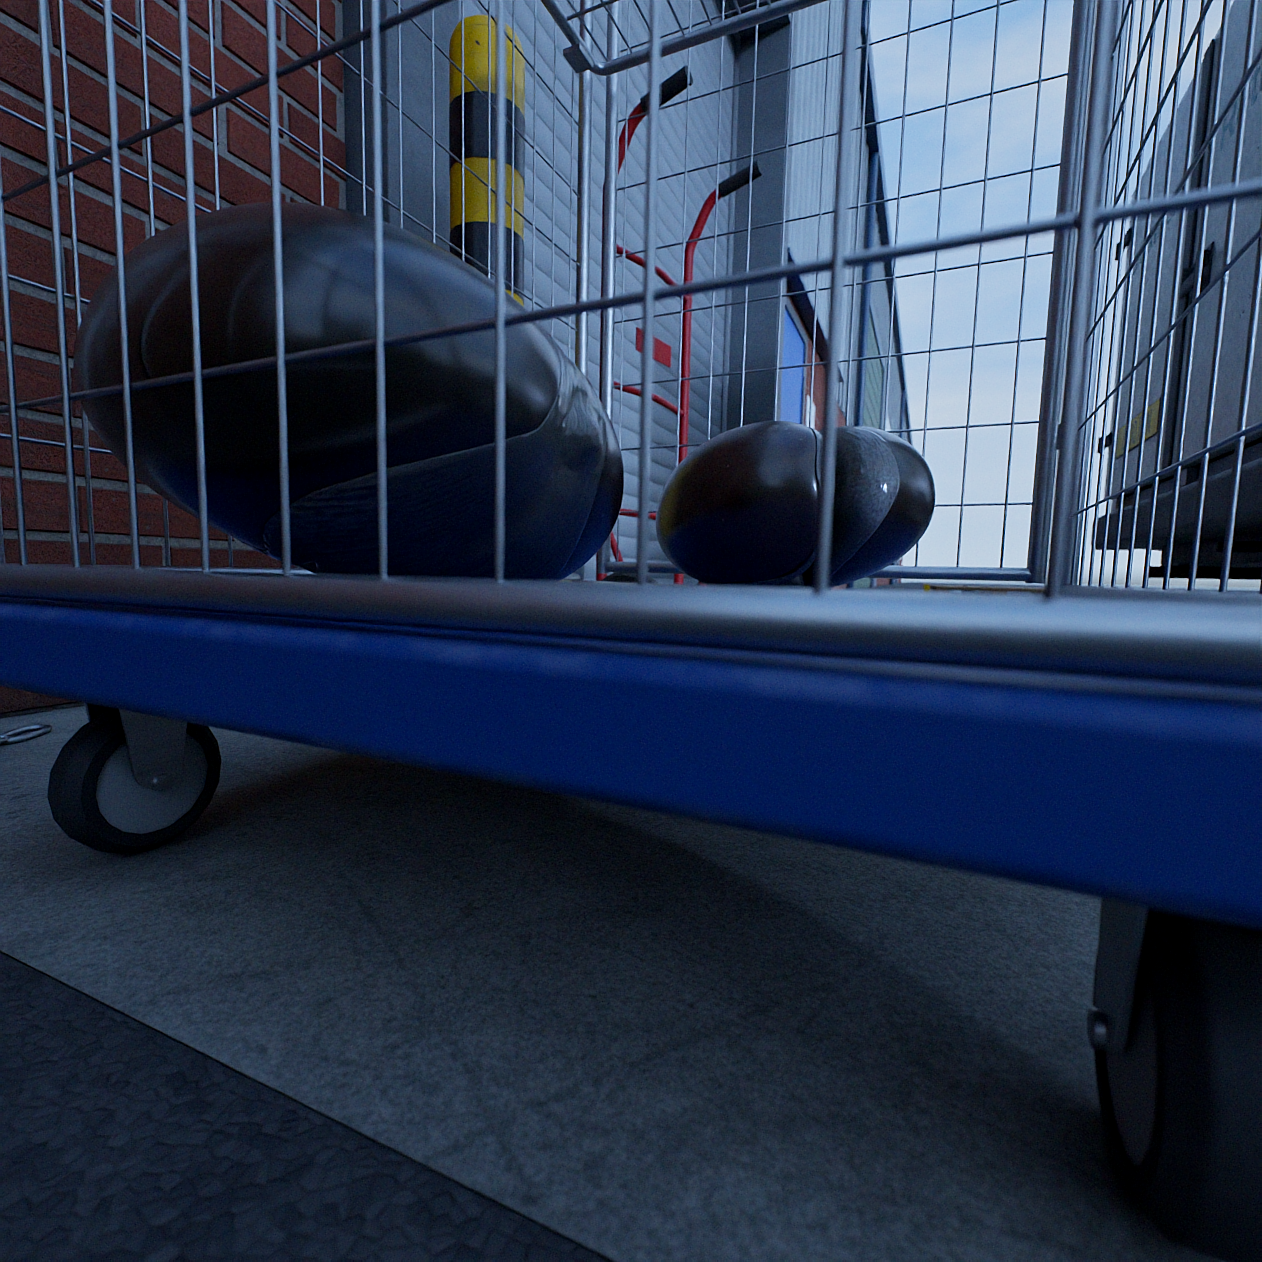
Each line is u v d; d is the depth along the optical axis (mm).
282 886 401
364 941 344
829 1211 203
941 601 151
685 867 439
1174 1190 173
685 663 176
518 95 988
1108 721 134
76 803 400
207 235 286
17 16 778
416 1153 220
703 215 1601
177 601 273
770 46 3877
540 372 322
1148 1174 182
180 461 313
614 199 1024
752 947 346
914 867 446
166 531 503
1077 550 776
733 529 659
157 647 273
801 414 5379
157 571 284
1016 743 140
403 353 280
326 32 1158
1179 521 1910
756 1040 277
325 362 273
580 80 999
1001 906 396
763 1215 201
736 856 458
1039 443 808
